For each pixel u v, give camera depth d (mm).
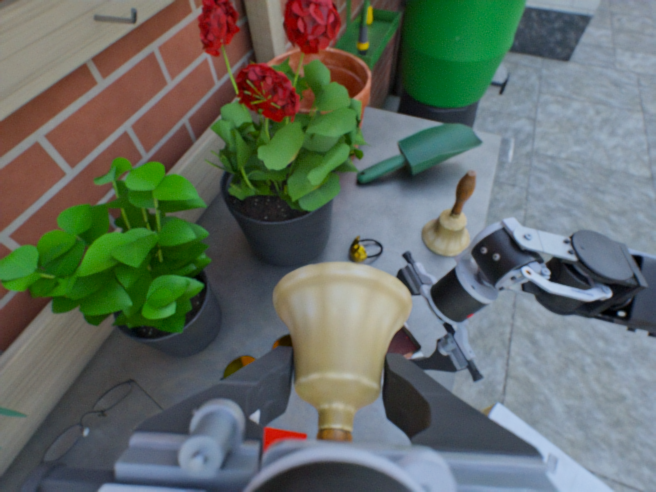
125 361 513
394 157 691
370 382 169
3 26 315
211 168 655
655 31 2736
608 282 350
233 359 497
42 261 338
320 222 526
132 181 349
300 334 185
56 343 456
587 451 1177
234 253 616
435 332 531
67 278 334
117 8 406
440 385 159
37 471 104
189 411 128
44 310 441
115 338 533
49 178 452
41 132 427
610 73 2423
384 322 188
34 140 423
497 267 361
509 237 364
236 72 748
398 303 194
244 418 126
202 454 98
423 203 674
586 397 1271
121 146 538
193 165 605
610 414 1239
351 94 721
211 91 692
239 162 392
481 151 753
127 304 346
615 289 373
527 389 1289
